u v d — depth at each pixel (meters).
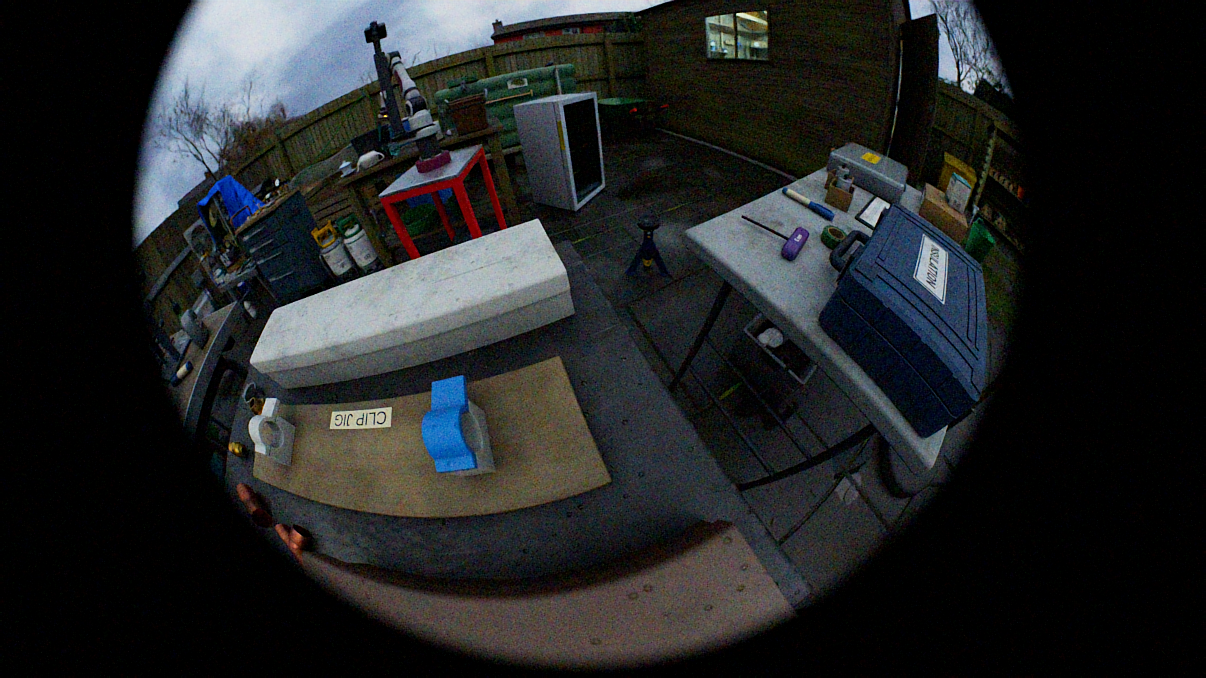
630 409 0.137
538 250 0.201
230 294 0.921
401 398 0.129
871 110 1.080
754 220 0.404
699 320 1.037
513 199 1.576
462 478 0.089
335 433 0.092
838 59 1.174
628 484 0.095
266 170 2.235
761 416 0.613
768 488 0.386
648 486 0.092
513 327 0.192
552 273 0.177
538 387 0.141
